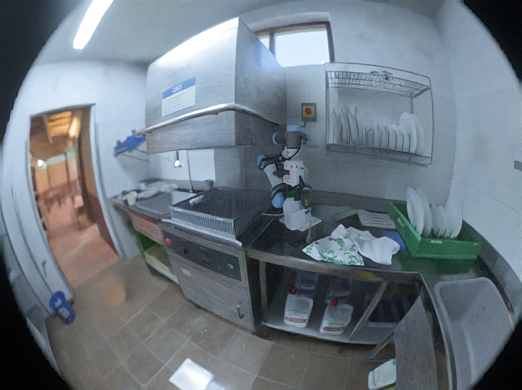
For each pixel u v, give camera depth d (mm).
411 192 664
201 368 682
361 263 561
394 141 745
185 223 881
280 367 752
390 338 495
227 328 1056
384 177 990
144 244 1643
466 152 557
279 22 898
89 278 1101
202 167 1535
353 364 688
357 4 553
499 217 256
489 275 227
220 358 792
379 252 589
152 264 1375
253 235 798
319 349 867
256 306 881
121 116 1355
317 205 1185
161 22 702
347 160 1060
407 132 691
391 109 827
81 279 1014
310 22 855
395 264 525
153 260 1357
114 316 832
